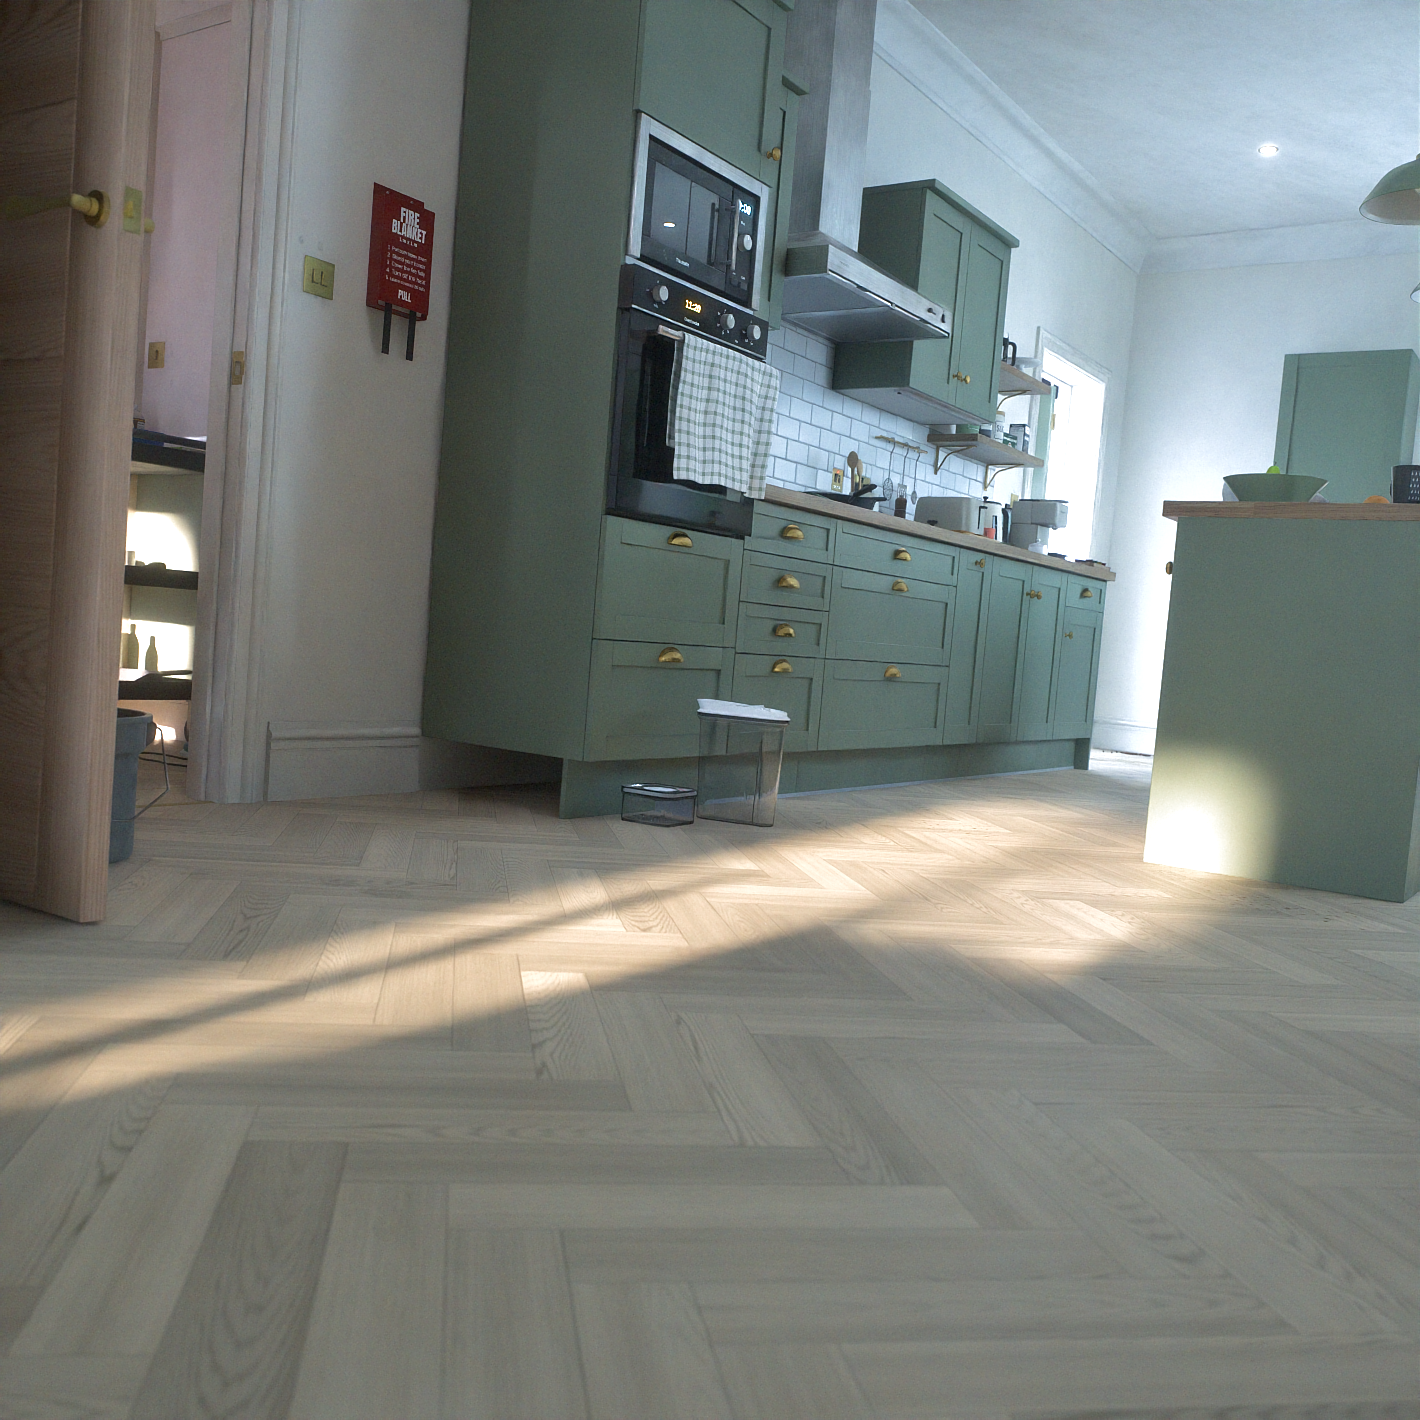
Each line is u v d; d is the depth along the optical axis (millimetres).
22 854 2006
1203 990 2112
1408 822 3126
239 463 3133
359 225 3343
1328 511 3219
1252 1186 1315
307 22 3164
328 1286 977
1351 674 3192
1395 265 7164
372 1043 1528
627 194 3263
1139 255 7803
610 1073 1492
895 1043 1694
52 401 1959
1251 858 3319
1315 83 5550
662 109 3307
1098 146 6414
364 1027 1583
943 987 1996
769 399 3658
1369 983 2259
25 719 2000
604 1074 1487
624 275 3261
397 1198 1132
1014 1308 1029
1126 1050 1746
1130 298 7877
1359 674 3183
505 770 3967
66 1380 836
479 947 2008
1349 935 2678
